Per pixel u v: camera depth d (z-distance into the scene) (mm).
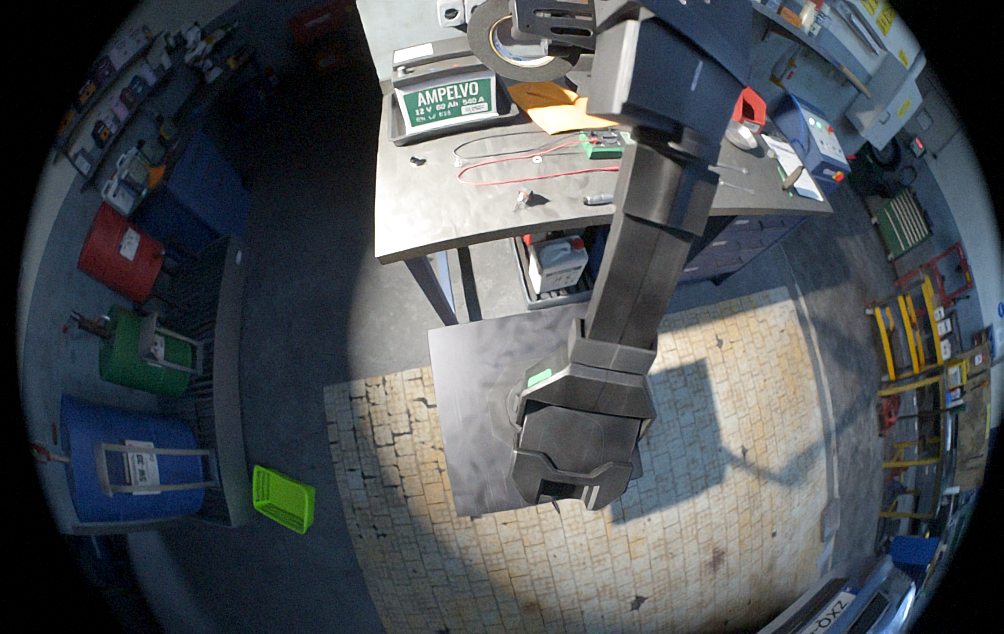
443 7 475
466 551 1160
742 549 1115
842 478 1169
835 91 596
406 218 593
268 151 1865
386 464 1262
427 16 521
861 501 1078
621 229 140
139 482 473
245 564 1006
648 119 97
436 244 585
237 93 1547
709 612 1002
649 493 1239
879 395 1314
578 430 218
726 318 1485
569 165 640
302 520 1130
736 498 1210
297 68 2094
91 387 426
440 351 686
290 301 1472
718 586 1055
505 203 605
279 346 1399
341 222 1613
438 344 690
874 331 1500
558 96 713
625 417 216
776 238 981
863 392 1345
